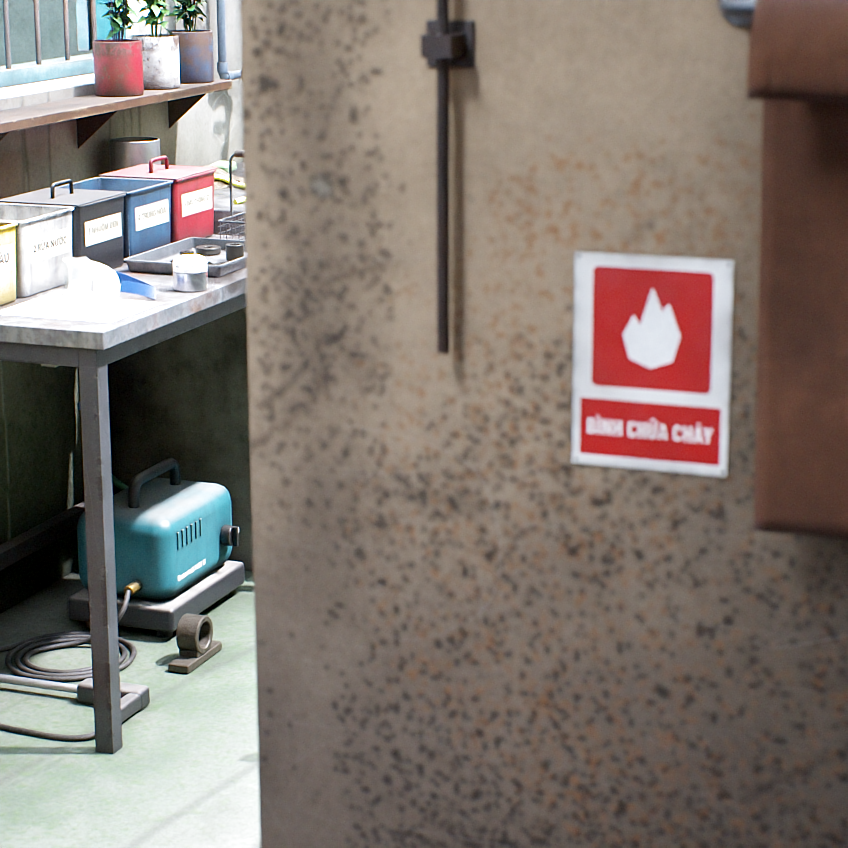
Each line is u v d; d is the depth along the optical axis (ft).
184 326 12.406
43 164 14.415
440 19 5.910
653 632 6.195
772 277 5.646
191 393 15.080
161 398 15.178
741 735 6.170
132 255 13.487
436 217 6.141
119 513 13.850
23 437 14.466
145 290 12.089
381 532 6.440
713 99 5.773
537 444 6.191
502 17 5.933
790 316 5.661
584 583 6.238
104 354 11.532
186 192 14.097
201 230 14.370
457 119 6.050
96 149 15.075
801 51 5.281
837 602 5.973
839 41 5.249
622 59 5.838
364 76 6.122
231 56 16.981
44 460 14.755
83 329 11.444
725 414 5.960
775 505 5.795
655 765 6.290
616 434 6.090
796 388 5.695
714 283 5.885
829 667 6.026
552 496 6.211
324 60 6.155
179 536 13.795
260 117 6.269
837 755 6.078
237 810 11.274
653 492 6.096
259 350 6.447
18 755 12.006
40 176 14.391
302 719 6.692
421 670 6.499
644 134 5.864
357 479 6.428
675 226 5.892
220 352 14.921
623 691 6.273
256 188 6.327
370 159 6.174
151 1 15.175
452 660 6.453
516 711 6.415
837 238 5.577
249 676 13.204
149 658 13.522
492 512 6.292
